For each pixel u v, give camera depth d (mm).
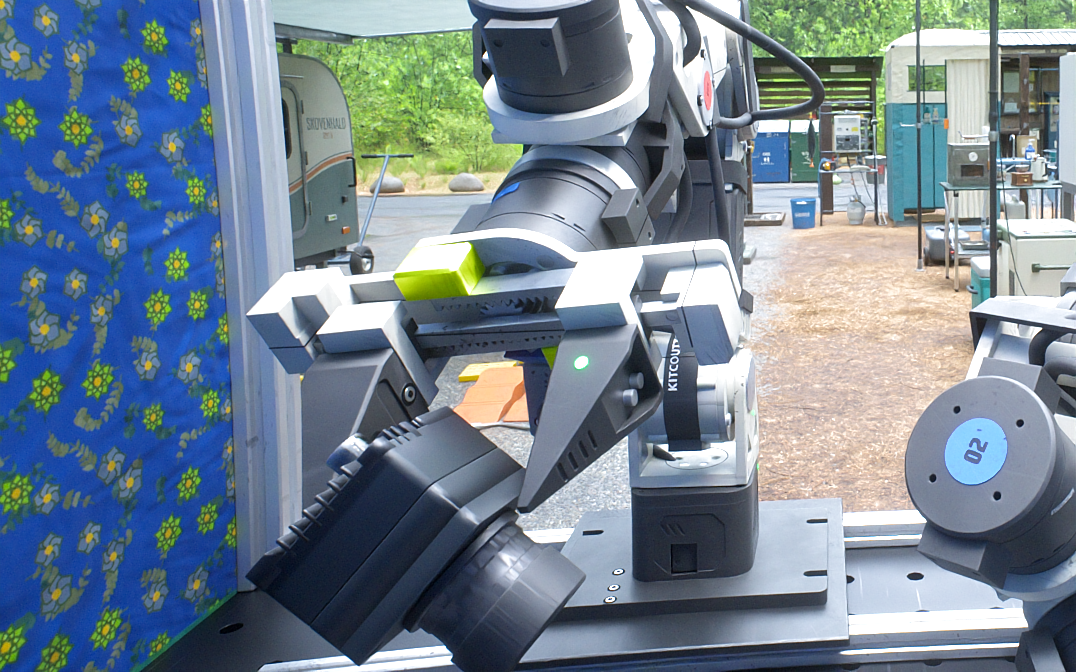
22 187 552
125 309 620
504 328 349
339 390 330
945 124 10295
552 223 364
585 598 621
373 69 20549
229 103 701
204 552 695
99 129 603
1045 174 6911
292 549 270
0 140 540
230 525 721
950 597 682
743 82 647
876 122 10787
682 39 449
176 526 667
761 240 9414
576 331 331
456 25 5900
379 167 18264
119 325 616
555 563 290
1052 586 338
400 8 4991
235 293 710
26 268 554
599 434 314
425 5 4960
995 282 4035
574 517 3026
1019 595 346
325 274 359
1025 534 320
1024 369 344
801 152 16950
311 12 4993
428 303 370
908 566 727
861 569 723
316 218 5987
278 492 725
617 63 393
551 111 386
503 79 384
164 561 657
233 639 669
